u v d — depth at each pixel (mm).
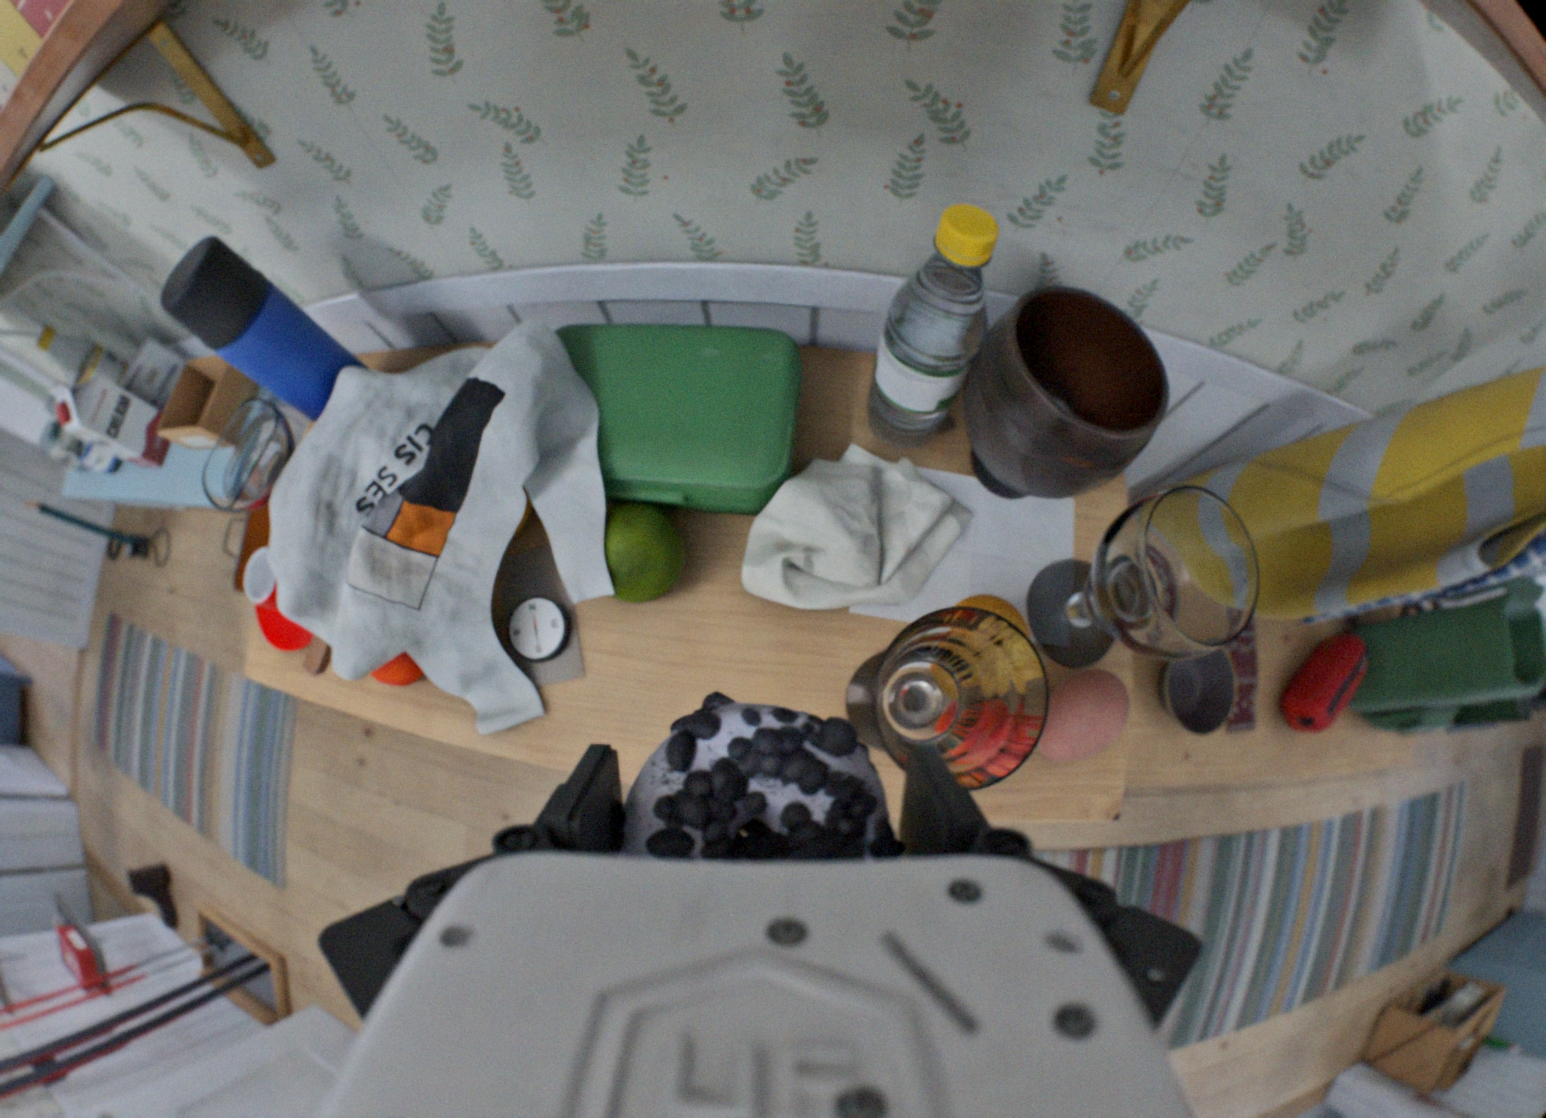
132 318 391
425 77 215
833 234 351
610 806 137
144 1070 494
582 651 418
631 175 311
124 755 1327
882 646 405
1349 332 263
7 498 955
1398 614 736
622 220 355
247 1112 553
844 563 387
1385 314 224
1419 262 163
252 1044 778
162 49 108
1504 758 899
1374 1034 737
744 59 220
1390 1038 648
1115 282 328
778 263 389
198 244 235
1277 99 137
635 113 260
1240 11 102
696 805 133
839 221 338
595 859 80
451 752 1281
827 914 68
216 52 137
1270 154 172
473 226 356
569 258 398
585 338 396
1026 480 328
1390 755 670
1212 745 736
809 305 427
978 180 278
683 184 318
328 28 158
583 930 64
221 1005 973
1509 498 146
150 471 477
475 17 180
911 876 75
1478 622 388
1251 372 357
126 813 1274
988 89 212
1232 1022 924
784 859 128
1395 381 277
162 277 338
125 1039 472
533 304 460
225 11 112
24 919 709
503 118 257
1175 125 188
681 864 79
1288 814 1071
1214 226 244
